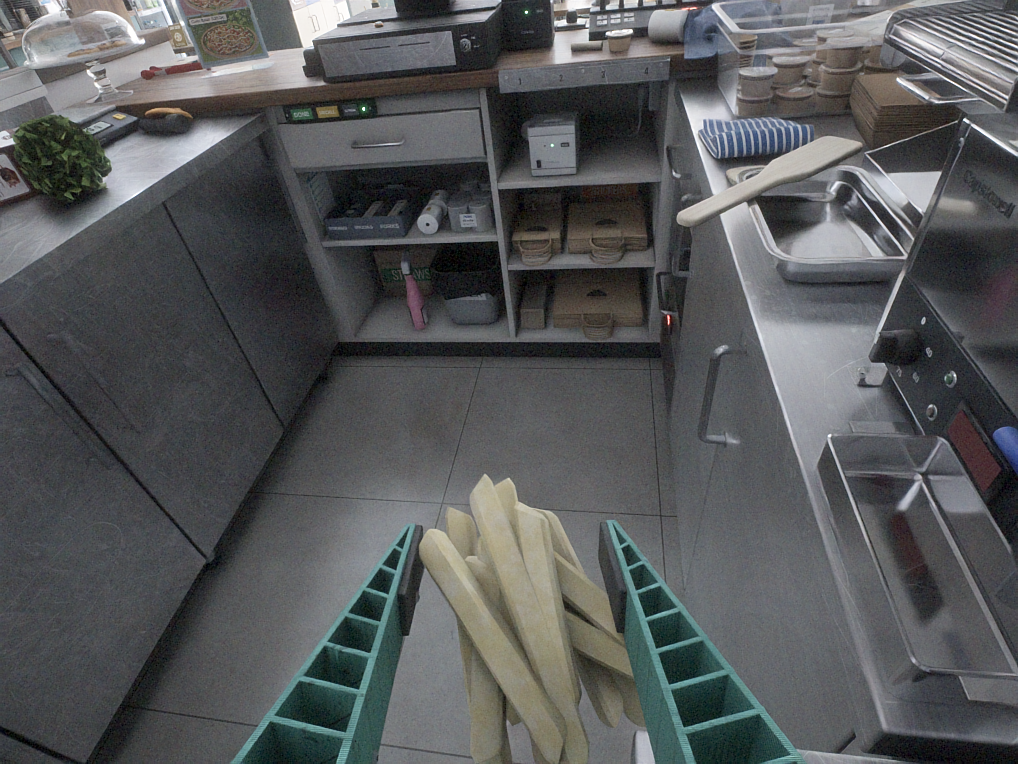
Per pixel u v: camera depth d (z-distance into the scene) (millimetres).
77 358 947
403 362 2058
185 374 1240
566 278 2036
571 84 1314
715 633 806
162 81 1727
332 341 1908
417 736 1113
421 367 2023
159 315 1164
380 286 2225
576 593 159
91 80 1671
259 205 1493
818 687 419
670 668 122
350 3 6700
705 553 899
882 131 792
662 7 1484
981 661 304
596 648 154
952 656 307
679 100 1192
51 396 895
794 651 474
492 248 2031
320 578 1411
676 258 1067
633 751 297
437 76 1356
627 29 1422
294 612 1347
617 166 1539
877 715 294
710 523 862
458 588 152
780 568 517
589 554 1379
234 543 1522
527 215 1839
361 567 1422
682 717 113
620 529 166
